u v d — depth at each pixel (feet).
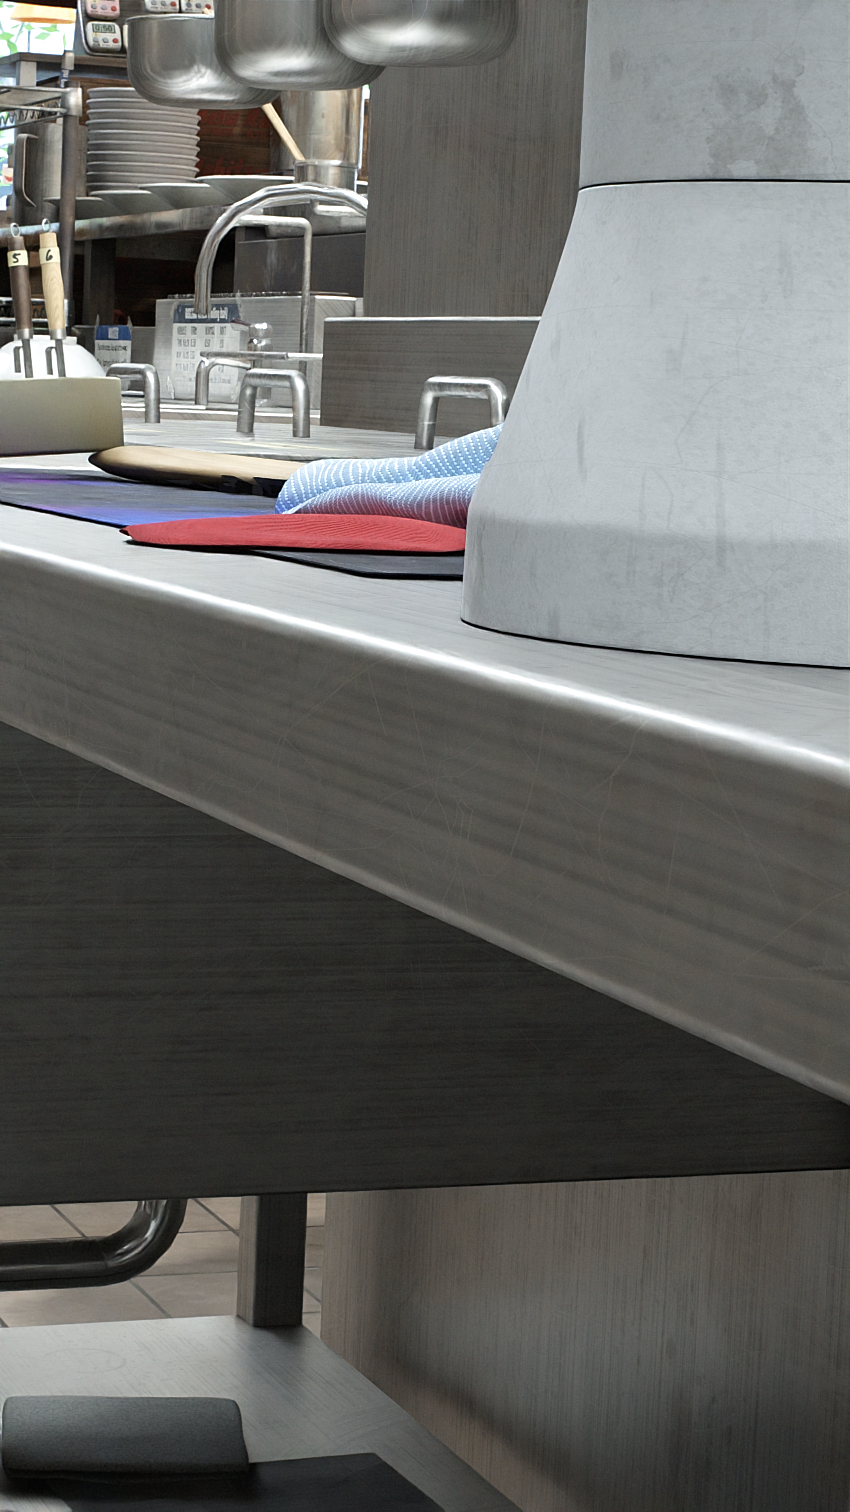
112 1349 7.580
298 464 3.627
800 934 1.297
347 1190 4.741
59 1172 4.591
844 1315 5.123
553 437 1.783
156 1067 4.622
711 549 1.689
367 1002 4.718
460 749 1.627
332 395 7.681
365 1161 4.744
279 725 1.881
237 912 4.637
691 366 1.720
